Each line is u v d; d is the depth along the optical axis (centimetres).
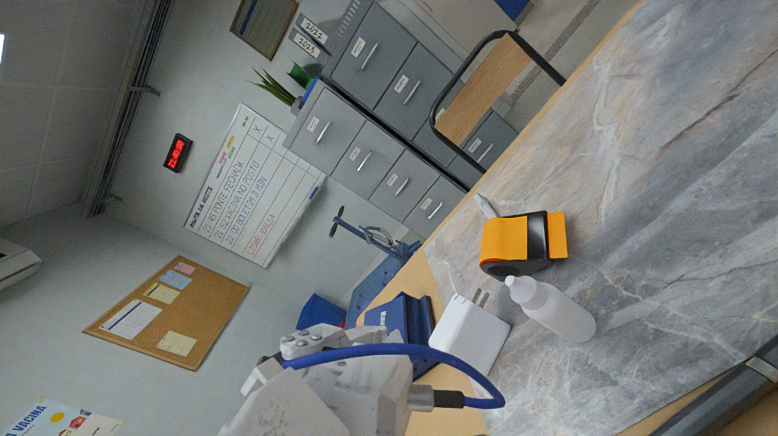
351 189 177.6
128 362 173.7
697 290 18.0
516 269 29.3
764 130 19.6
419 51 146.4
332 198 251.0
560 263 27.5
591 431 18.6
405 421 11.7
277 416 7.3
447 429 28.2
